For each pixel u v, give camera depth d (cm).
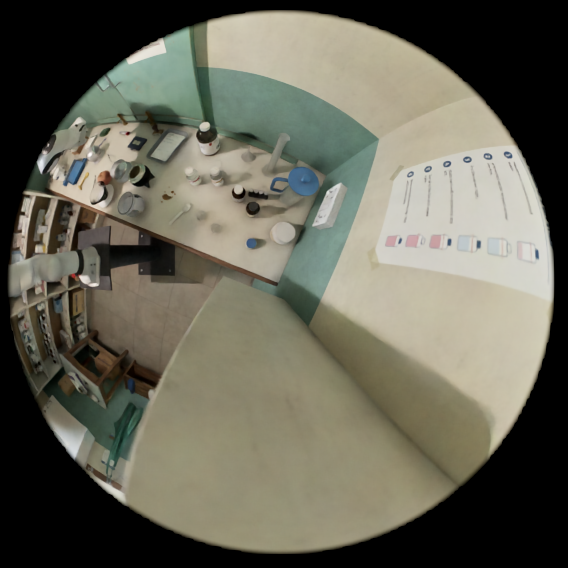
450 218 11.7
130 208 38.2
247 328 21.6
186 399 7.2
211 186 54.1
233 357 14.0
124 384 106.6
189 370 9.7
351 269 28.9
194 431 5.4
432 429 6.0
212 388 9.2
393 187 22.9
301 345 23.5
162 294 136.4
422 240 15.8
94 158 25.8
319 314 33.3
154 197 48.5
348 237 33.3
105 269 50.6
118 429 53.6
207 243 58.7
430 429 6.2
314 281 40.9
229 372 11.8
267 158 56.6
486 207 6.3
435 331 11.3
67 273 27.5
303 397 12.0
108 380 97.7
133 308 129.2
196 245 57.7
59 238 44.0
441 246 12.8
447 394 6.9
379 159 28.8
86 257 39.1
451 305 10.4
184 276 139.6
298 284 49.6
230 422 7.1
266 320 28.0
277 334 24.0
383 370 15.3
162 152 43.3
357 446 7.0
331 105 25.5
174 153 45.8
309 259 48.9
